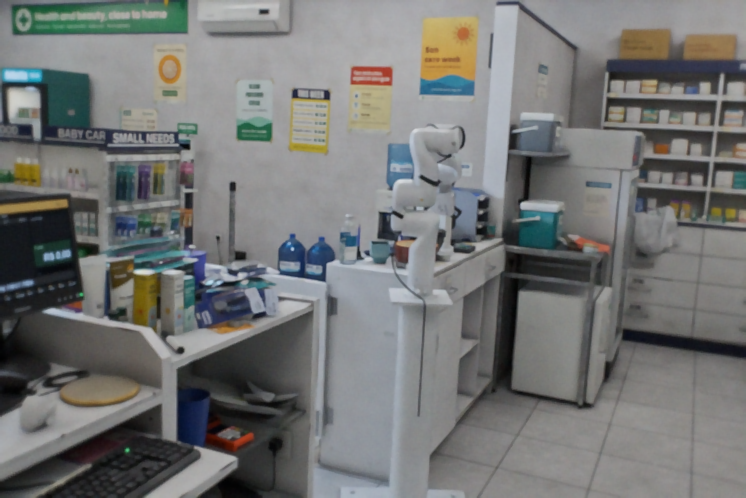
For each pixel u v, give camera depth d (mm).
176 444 1425
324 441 3231
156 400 1492
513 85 4065
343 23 6576
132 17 7551
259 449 2225
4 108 7545
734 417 4053
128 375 1540
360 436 3151
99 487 1243
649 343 5439
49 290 1542
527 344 4180
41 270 1526
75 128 4808
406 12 6317
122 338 1534
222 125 7258
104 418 1360
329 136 6777
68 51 7977
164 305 1704
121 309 1652
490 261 3816
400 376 2655
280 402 2118
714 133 5221
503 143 4046
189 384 2031
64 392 1429
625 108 5566
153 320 1703
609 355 4496
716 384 4595
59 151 4890
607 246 4261
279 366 2156
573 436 3692
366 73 6541
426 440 2688
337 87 6680
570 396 4114
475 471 3260
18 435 1259
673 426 3883
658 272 5298
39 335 1638
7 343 1651
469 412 3944
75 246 1614
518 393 4269
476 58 6112
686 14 5416
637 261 5349
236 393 2132
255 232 7254
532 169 4550
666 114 5362
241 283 1979
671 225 5210
